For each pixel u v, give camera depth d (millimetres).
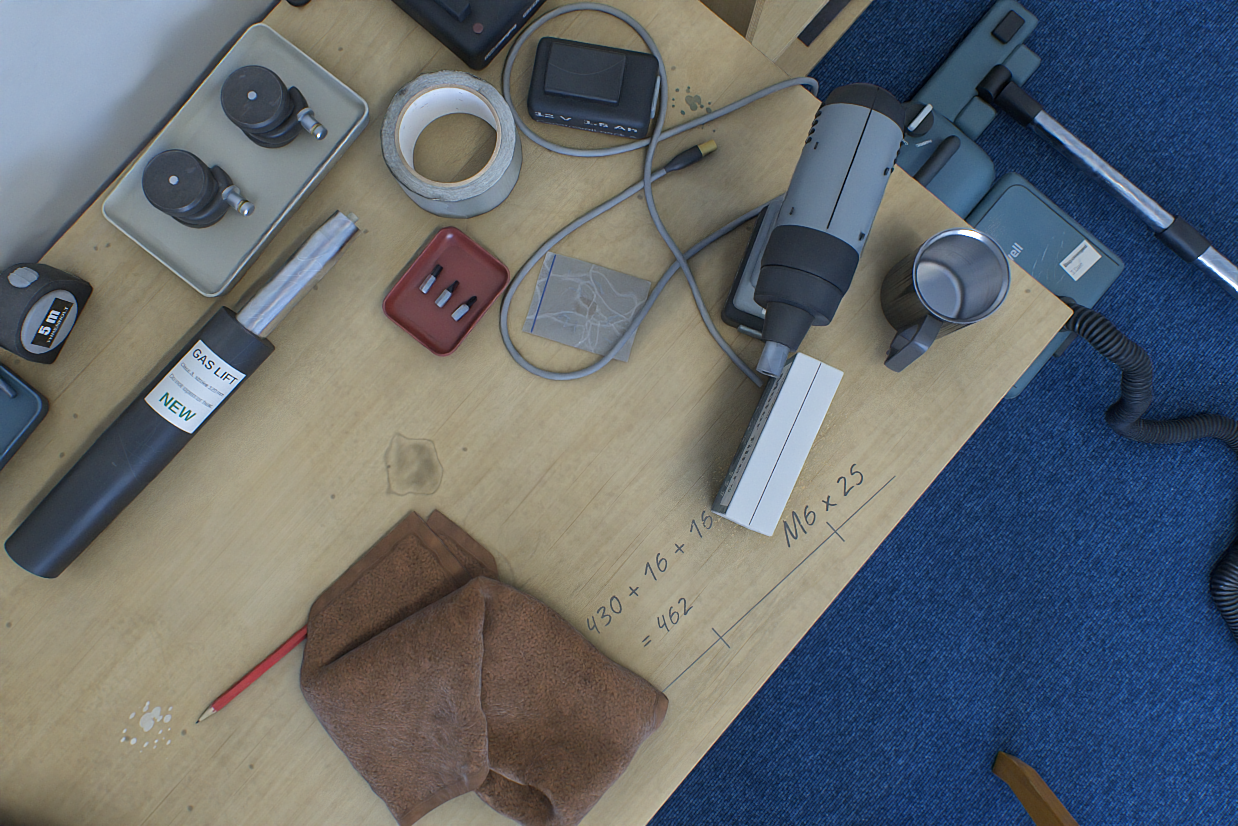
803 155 555
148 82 768
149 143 755
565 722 694
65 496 685
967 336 743
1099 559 1441
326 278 746
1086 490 1449
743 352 742
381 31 762
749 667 722
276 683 721
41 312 691
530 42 762
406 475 734
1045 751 1418
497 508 732
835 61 1503
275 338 742
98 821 713
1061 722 1422
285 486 733
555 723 696
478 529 730
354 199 751
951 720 1422
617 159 754
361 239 748
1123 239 1481
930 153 1266
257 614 725
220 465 734
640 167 753
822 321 553
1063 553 1442
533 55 761
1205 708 1424
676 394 739
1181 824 1410
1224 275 1427
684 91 758
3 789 714
